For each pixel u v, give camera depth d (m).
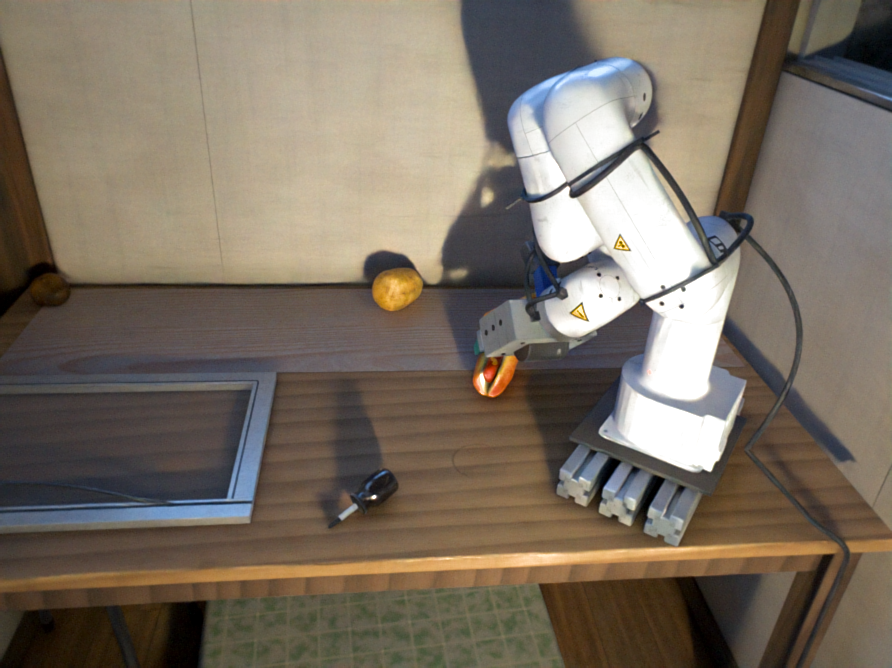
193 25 1.115
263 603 1.309
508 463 0.932
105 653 1.419
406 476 0.900
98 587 0.792
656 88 1.238
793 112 1.203
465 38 1.165
